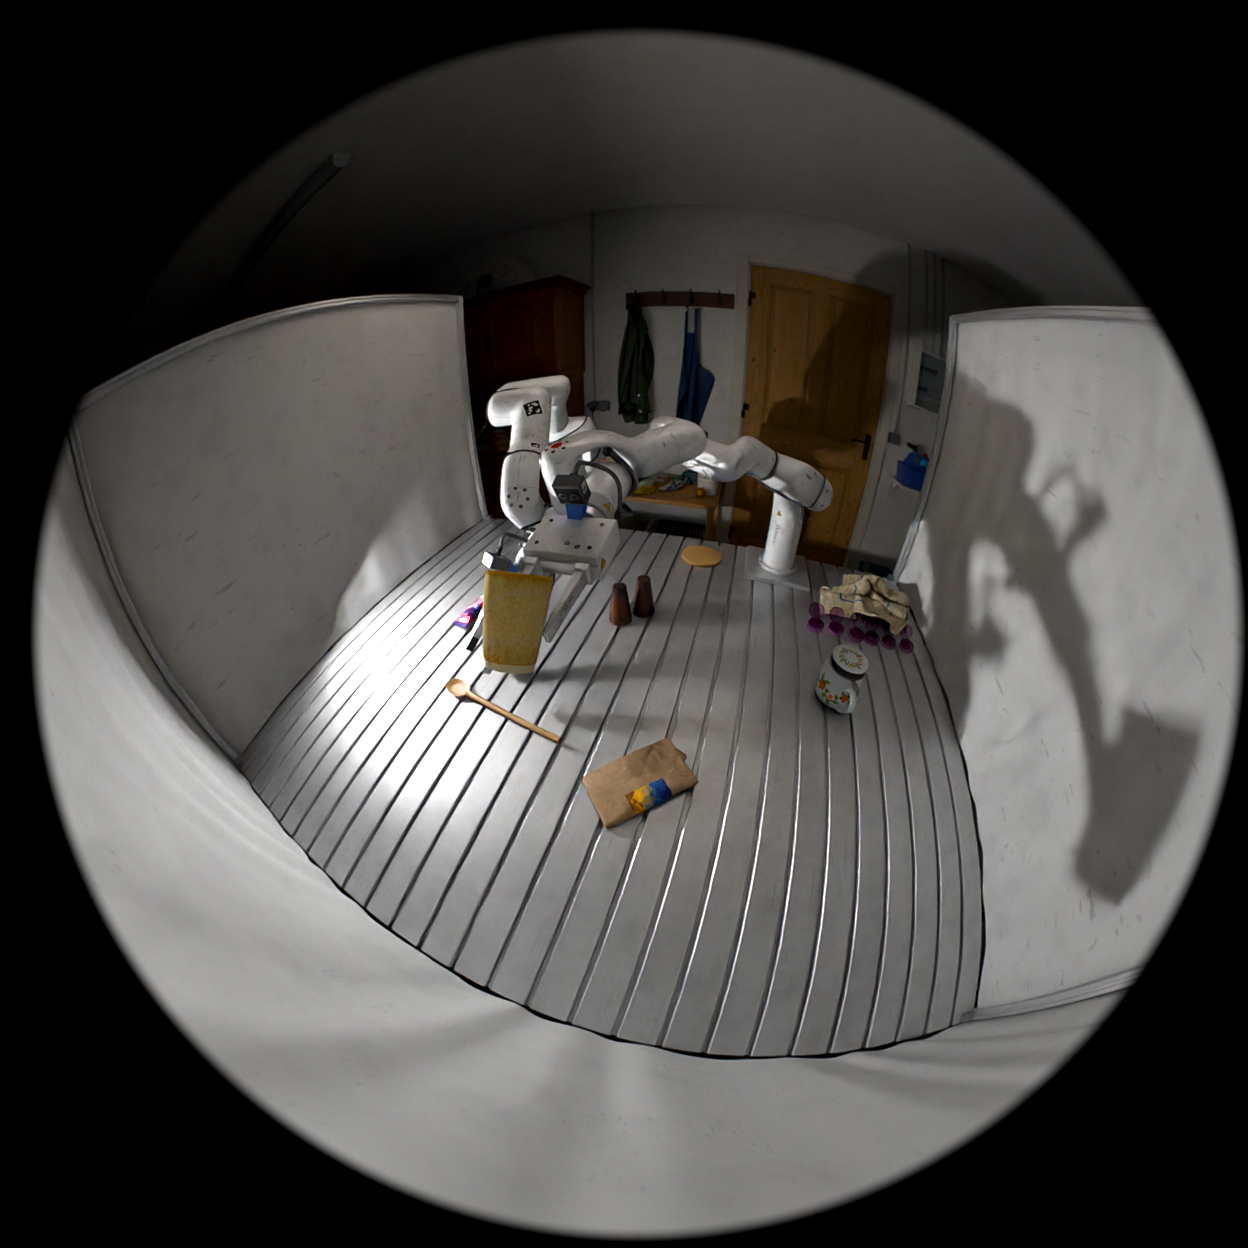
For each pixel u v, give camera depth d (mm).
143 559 194
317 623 752
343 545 793
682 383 1778
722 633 877
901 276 952
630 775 568
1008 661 459
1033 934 153
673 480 2070
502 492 624
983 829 403
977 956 231
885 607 877
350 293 1332
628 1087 127
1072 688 270
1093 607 235
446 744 613
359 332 557
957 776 517
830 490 828
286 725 591
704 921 396
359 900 356
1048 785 275
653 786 551
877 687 716
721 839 494
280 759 519
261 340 292
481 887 421
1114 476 143
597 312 1670
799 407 1764
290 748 548
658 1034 265
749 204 934
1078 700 253
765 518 2294
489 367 1706
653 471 656
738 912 402
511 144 353
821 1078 125
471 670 761
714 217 1075
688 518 2459
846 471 1916
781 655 801
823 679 660
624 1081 138
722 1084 145
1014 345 289
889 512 1952
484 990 686
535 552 498
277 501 545
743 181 696
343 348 538
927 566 864
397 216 627
